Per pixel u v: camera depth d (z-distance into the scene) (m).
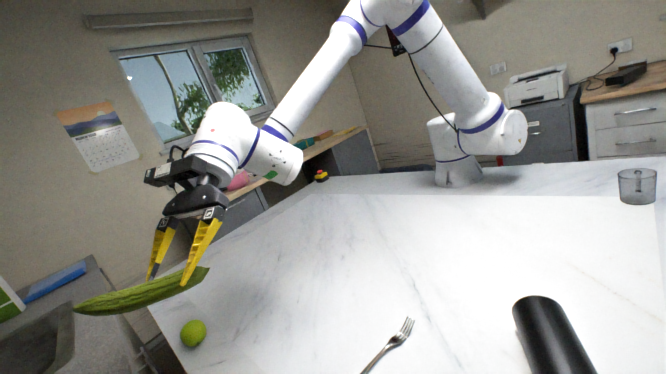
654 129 1.631
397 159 3.781
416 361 0.540
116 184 1.935
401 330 0.613
